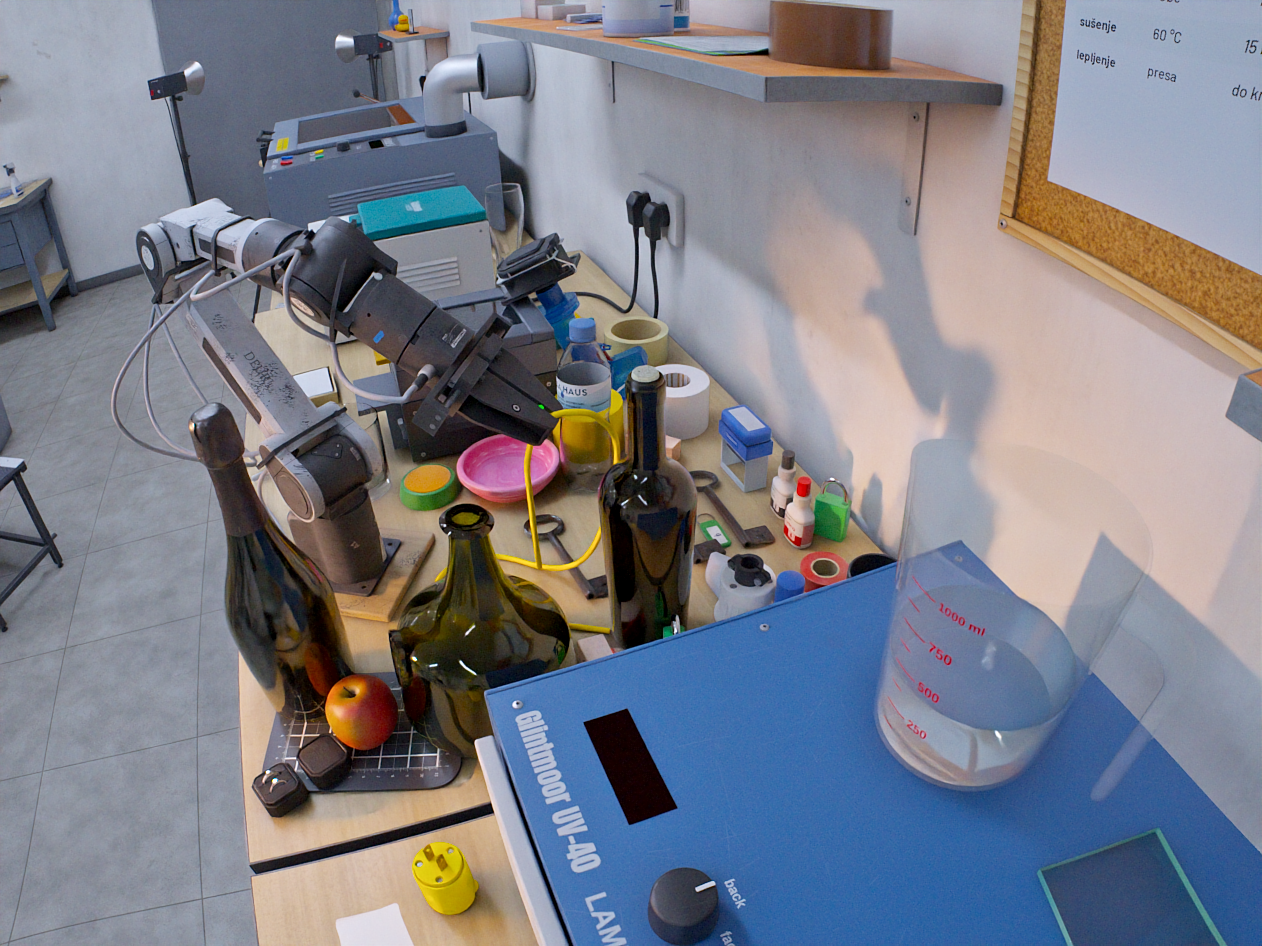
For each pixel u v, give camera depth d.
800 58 0.531
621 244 1.444
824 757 0.404
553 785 0.395
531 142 1.868
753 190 0.948
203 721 1.743
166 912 1.327
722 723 0.426
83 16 3.531
